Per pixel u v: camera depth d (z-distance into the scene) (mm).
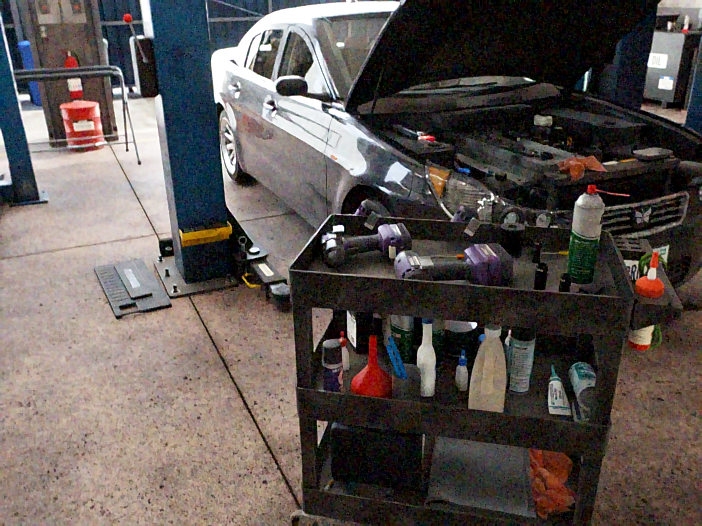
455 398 1696
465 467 1861
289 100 3868
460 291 1433
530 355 1663
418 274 1468
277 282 3300
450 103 3488
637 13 3291
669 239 2735
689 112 3905
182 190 3322
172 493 2072
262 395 2567
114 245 4116
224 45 10753
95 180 5554
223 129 5444
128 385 2645
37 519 1977
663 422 2374
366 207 1862
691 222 2787
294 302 1544
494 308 1430
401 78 3238
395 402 1589
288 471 2159
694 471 2133
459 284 1425
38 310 3284
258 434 2341
